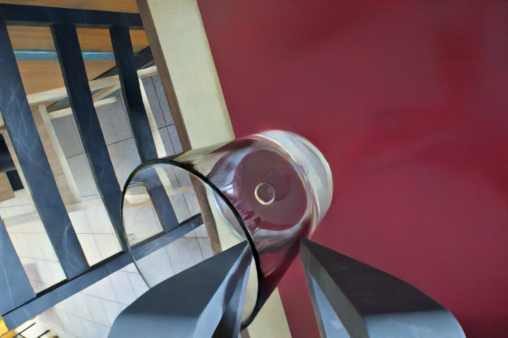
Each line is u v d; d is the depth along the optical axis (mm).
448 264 171
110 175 534
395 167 172
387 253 188
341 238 203
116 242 1940
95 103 1422
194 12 217
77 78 492
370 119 172
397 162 170
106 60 1138
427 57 149
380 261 192
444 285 175
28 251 2955
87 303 2500
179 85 245
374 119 171
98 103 1434
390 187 176
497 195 149
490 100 141
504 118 140
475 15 135
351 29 164
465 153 152
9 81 428
